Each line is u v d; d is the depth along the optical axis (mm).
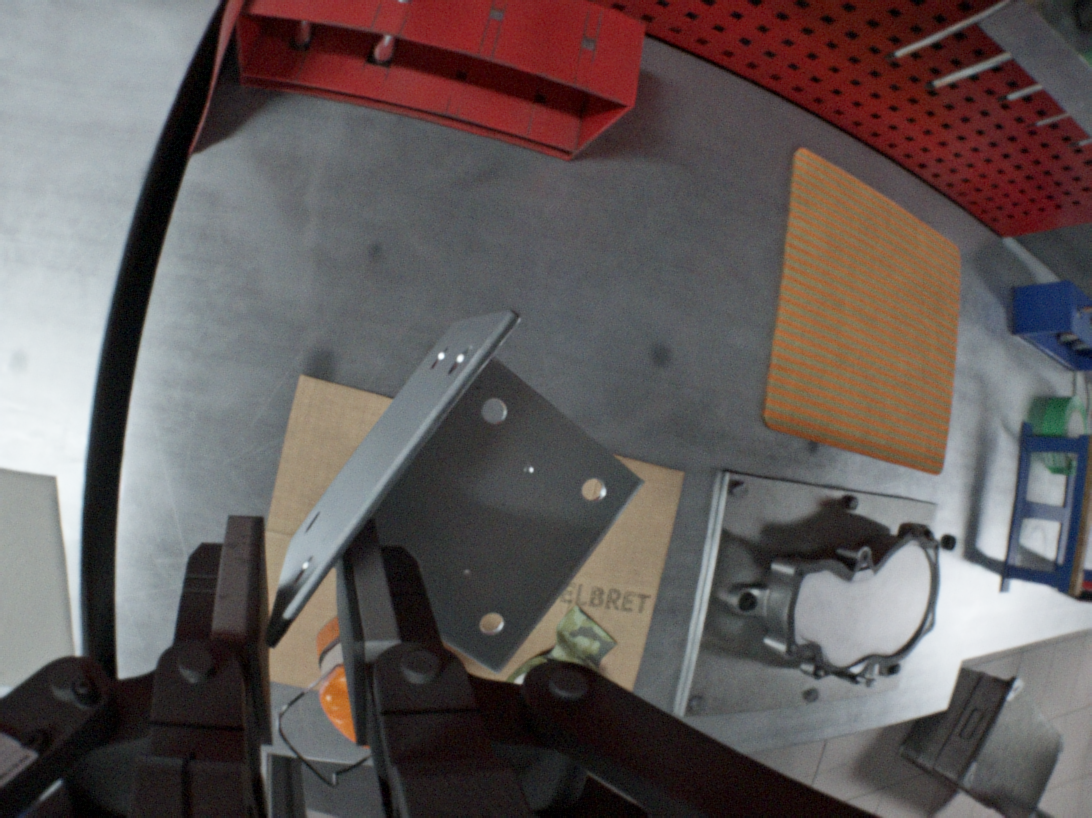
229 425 407
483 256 470
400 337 449
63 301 358
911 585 566
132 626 375
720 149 545
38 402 351
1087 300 677
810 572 509
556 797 81
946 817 2112
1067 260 767
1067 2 293
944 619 664
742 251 551
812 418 572
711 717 540
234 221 406
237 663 73
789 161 574
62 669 58
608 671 499
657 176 522
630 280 512
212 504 402
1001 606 751
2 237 335
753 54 517
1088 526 631
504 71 453
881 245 612
